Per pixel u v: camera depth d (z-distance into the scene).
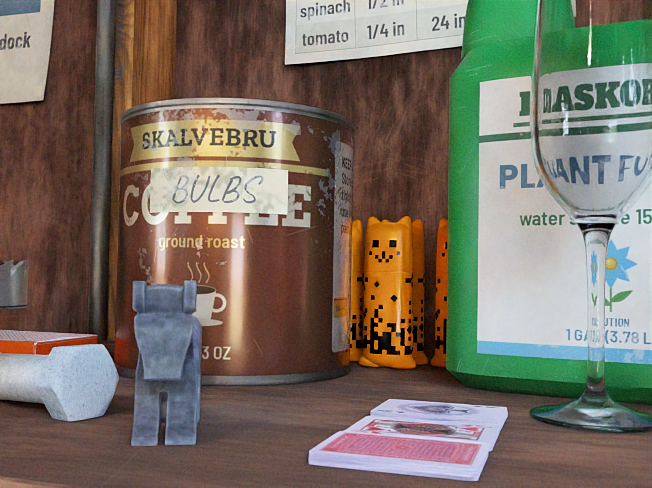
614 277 0.379
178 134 0.427
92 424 0.306
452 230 0.429
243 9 0.804
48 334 0.525
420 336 0.536
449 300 0.431
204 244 0.420
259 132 0.425
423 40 0.733
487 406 0.344
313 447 0.272
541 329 0.394
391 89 0.745
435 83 0.731
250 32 0.800
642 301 0.373
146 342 0.258
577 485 0.228
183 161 0.425
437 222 0.724
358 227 0.556
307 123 0.439
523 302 0.399
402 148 0.739
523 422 0.327
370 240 0.519
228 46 0.808
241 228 0.421
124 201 0.457
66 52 0.878
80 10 0.874
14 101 0.891
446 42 0.726
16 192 0.893
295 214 0.432
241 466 0.243
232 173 0.421
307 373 0.436
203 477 0.229
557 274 0.391
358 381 0.445
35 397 0.322
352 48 0.757
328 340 0.449
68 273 0.863
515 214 0.403
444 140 0.726
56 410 0.309
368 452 0.248
